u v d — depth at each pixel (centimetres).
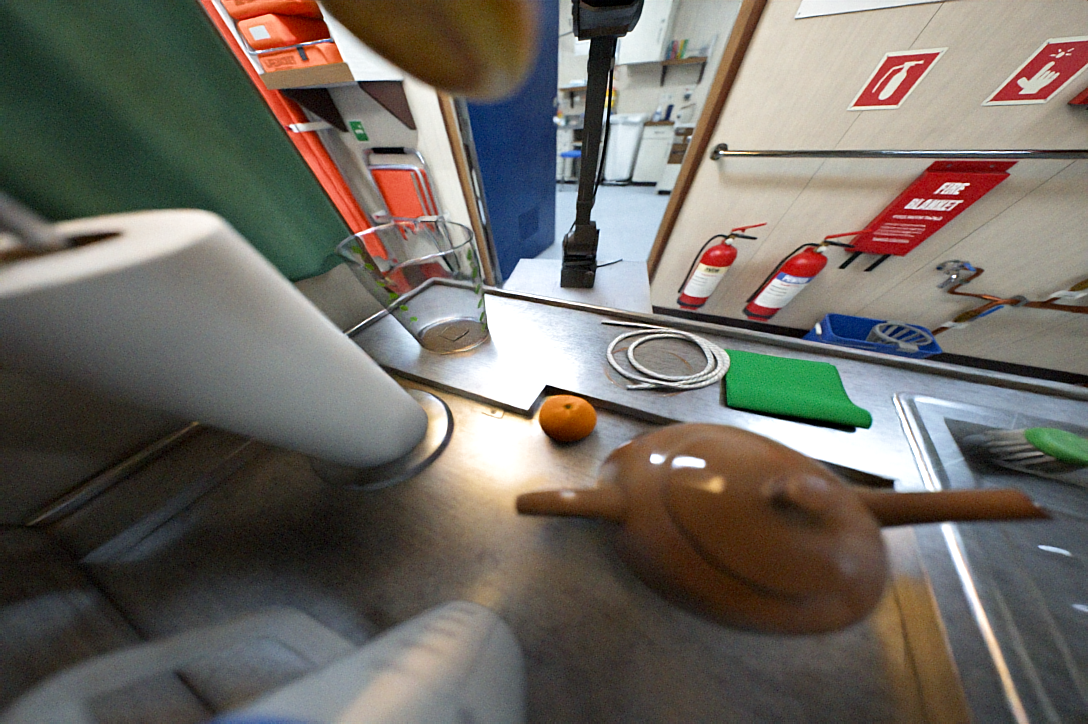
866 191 99.1
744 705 15.2
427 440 26.8
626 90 355.0
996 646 16.1
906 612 17.2
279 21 102.6
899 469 23.8
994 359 129.7
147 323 9.2
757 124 95.2
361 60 106.9
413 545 21.5
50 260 8.6
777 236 120.5
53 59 14.3
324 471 25.1
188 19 17.9
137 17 16.3
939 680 14.8
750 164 104.3
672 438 16.0
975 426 26.2
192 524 23.5
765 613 10.7
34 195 15.5
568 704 15.6
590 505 14.2
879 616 17.5
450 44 8.0
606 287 78.7
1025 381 28.3
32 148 15.2
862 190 99.2
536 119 171.9
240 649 17.8
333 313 41.0
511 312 43.9
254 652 17.7
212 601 19.7
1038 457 22.5
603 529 16.3
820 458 22.8
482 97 9.9
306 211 28.0
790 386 30.0
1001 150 78.6
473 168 149.7
